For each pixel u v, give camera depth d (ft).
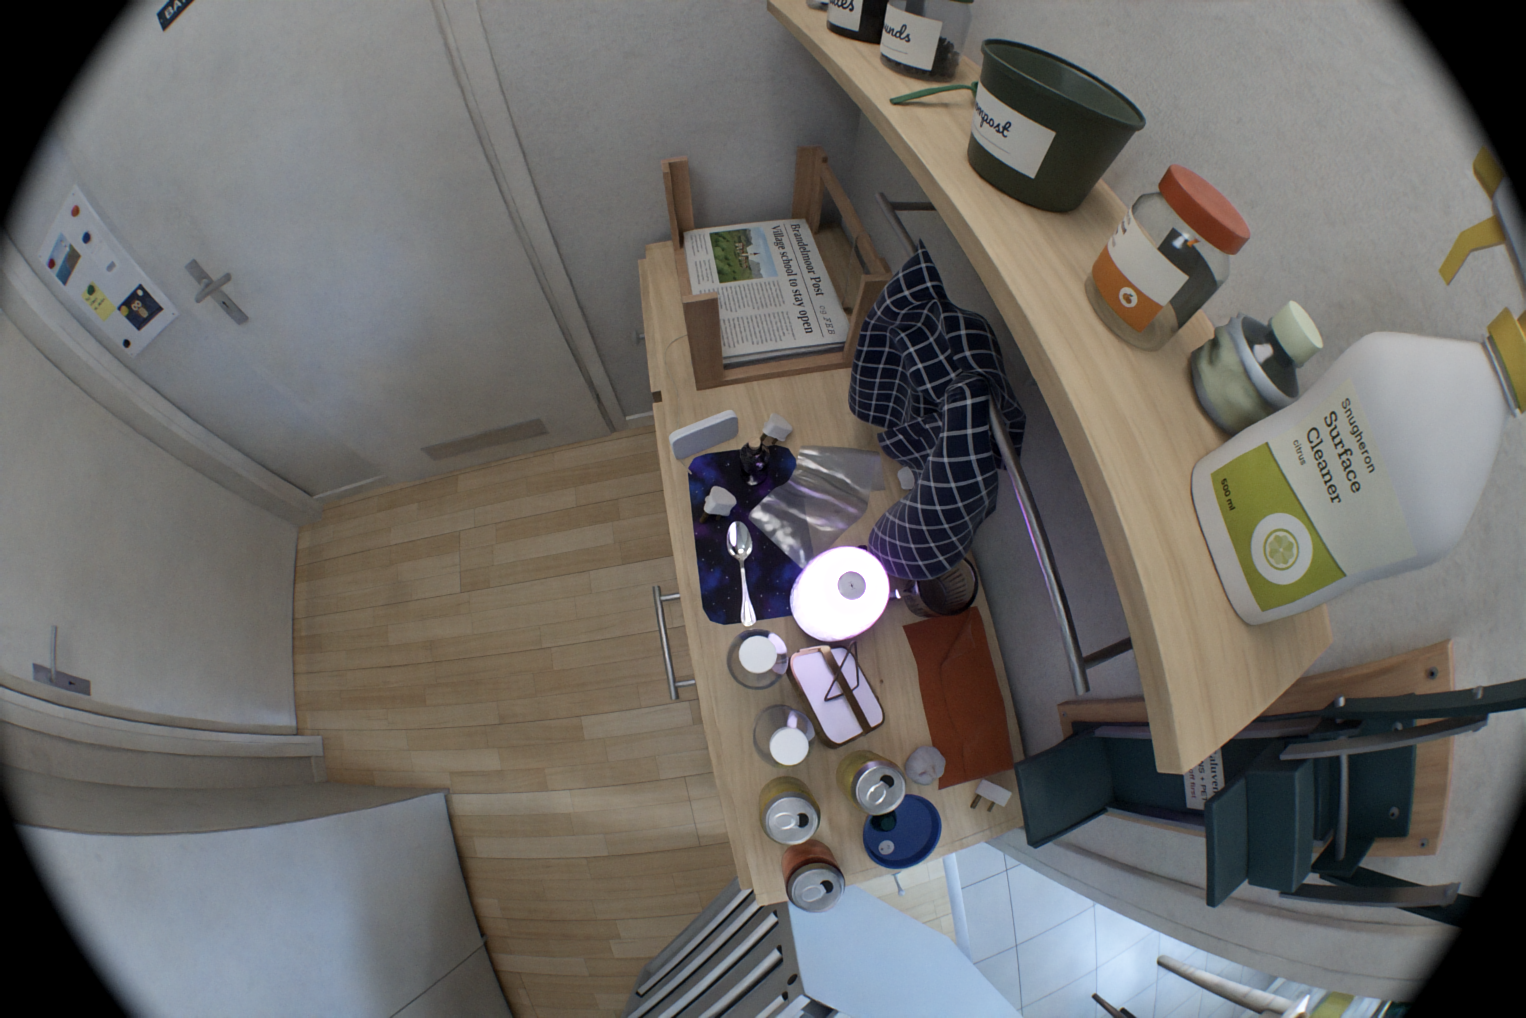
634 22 1.561
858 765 1.639
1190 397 0.719
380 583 4.400
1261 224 0.566
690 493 2.308
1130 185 0.897
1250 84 0.398
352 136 1.468
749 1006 1.615
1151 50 0.591
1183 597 0.585
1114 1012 2.425
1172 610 0.578
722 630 2.101
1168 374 0.733
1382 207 0.243
